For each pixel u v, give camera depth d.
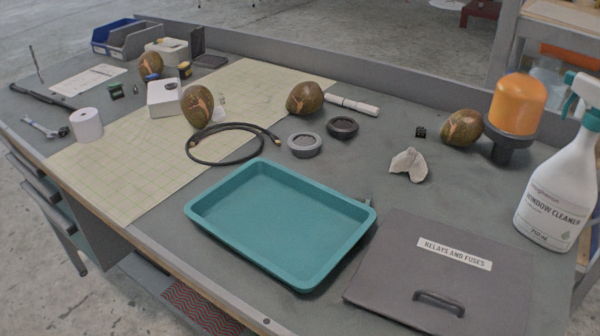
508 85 0.634
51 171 0.734
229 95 0.976
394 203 0.649
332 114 0.894
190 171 0.721
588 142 0.455
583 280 0.989
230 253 0.563
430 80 0.888
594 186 0.475
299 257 0.552
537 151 0.774
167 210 0.637
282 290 0.511
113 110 0.929
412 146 0.787
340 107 0.921
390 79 0.950
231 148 0.781
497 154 0.726
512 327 0.433
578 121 0.727
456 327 0.439
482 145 0.791
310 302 0.496
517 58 1.320
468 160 0.747
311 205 0.641
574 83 0.441
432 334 0.436
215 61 1.142
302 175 0.654
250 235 0.587
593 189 0.475
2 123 0.898
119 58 1.211
